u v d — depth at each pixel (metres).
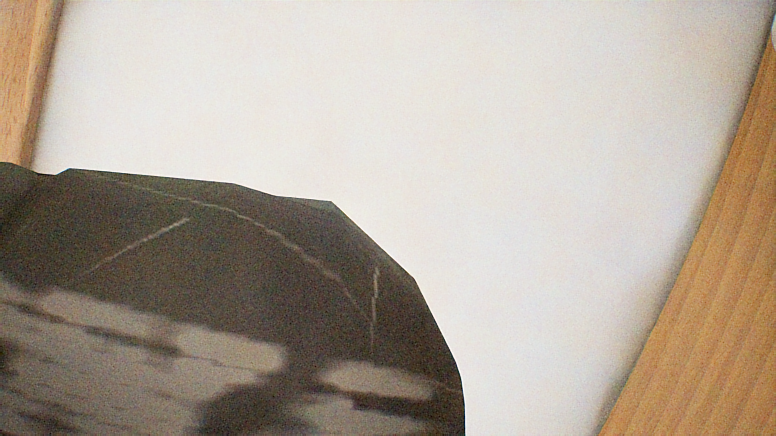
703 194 0.288
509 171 0.266
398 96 0.248
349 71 0.242
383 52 0.242
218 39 0.229
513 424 0.311
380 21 0.238
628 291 0.297
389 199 0.261
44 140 0.229
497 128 0.259
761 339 0.226
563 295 0.291
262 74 0.237
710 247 0.266
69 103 0.226
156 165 0.240
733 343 0.240
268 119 0.243
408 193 0.262
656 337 0.286
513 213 0.273
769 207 0.237
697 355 0.258
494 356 0.295
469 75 0.250
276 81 0.238
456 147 0.259
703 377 0.251
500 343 0.293
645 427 0.276
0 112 0.203
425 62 0.246
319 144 0.249
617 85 0.262
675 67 0.264
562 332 0.298
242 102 0.239
